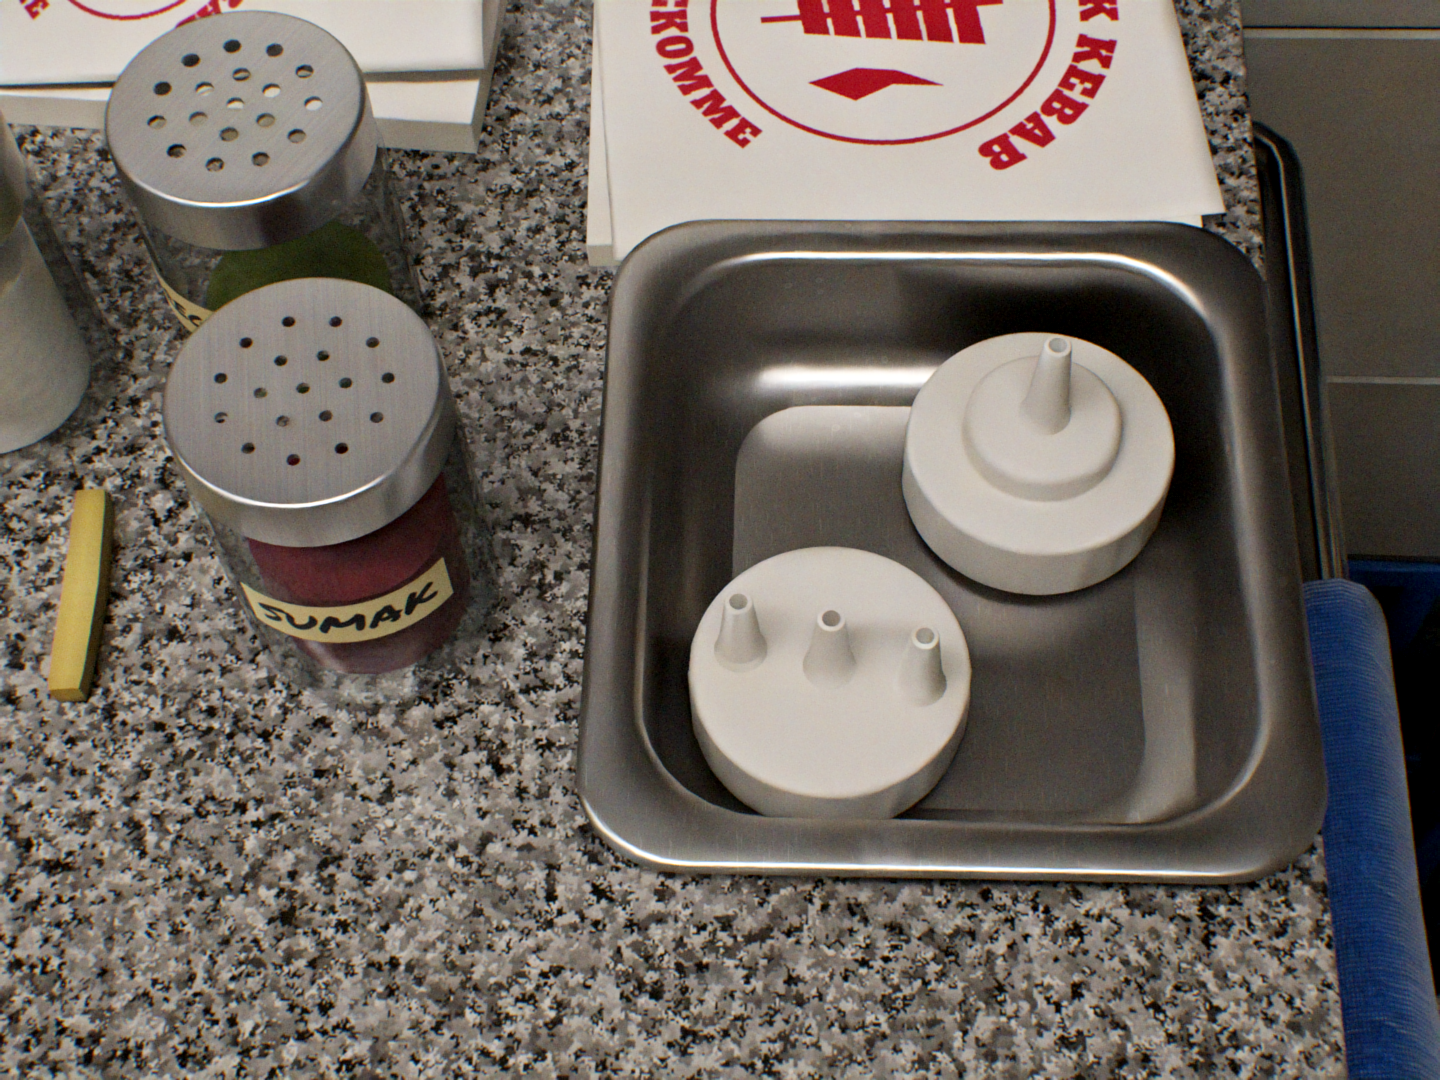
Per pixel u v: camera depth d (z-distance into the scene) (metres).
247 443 0.446
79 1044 0.477
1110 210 0.574
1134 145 0.585
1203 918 0.484
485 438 0.555
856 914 0.487
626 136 0.590
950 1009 0.475
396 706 0.517
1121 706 0.510
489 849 0.498
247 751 0.512
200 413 0.449
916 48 0.605
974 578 0.524
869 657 0.492
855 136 0.589
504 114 0.611
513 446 0.554
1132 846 0.451
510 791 0.505
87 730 0.517
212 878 0.496
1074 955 0.480
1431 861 1.473
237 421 0.448
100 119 0.608
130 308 0.580
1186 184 0.577
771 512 0.540
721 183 0.580
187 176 0.482
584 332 0.572
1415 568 1.354
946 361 0.533
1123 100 0.593
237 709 0.518
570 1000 0.479
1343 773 0.625
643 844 0.454
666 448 0.526
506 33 0.627
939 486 0.515
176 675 0.523
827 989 0.478
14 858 0.500
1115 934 0.482
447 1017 0.478
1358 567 1.355
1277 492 0.493
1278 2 1.037
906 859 0.451
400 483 0.446
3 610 0.534
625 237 0.572
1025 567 0.512
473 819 0.502
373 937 0.488
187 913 0.492
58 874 0.498
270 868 0.497
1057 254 0.531
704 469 0.545
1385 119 1.105
